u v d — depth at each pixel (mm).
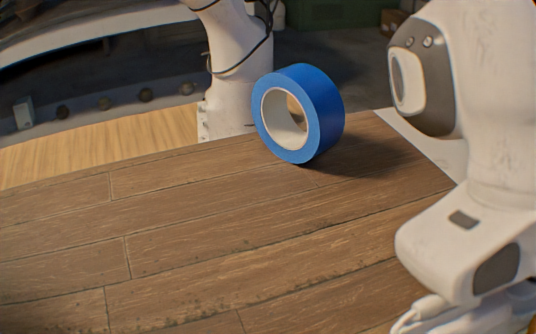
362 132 602
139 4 1595
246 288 379
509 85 164
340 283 382
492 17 160
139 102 2262
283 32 3910
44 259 398
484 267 170
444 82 217
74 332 329
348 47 3579
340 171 525
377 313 353
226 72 692
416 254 200
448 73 213
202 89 2377
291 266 400
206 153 558
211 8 612
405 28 255
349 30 4020
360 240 427
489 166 191
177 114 913
